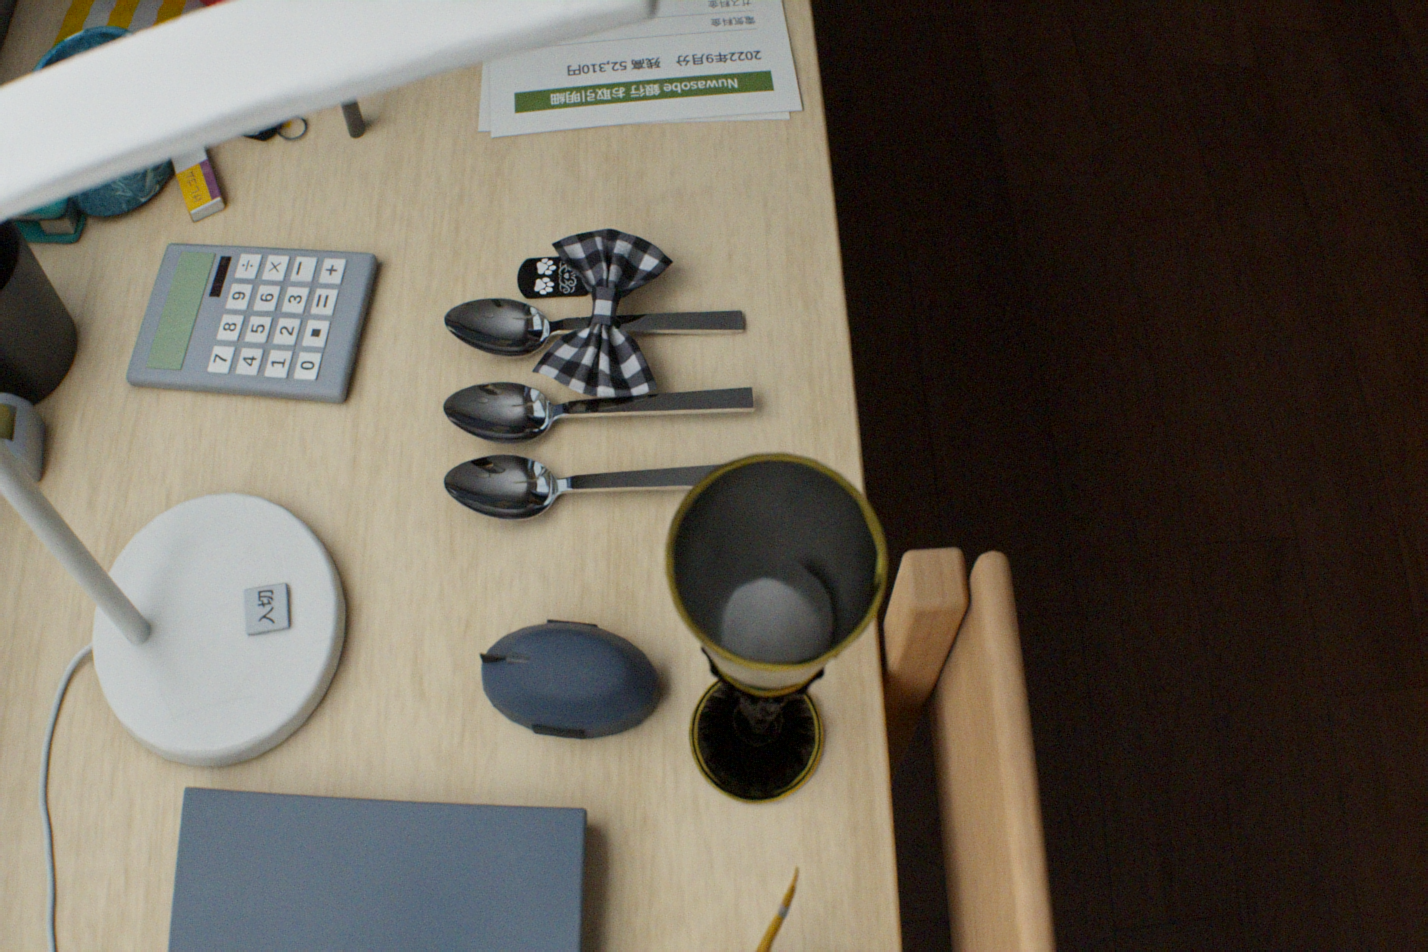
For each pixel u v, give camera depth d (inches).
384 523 31.69
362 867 27.38
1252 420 64.84
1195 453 64.12
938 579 27.49
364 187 35.78
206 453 32.54
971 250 69.08
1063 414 65.08
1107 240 69.35
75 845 28.48
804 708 29.16
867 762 29.19
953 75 74.09
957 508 63.11
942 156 71.65
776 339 33.57
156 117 16.20
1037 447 64.36
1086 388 65.67
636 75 37.10
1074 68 74.42
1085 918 55.09
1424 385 65.64
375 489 32.06
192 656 29.70
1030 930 23.78
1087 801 57.23
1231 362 66.24
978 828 27.29
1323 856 55.66
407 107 36.91
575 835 27.65
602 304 32.63
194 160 35.80
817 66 37.32
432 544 31.46
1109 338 66.85
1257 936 54.34
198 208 35.12
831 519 23.19
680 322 33.51
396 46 15.97
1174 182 71.01
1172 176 71.18
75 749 29.42
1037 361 66.32
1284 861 55.67
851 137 72.21
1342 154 72.10
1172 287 68.13
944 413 65.18
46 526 24.83
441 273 34.55
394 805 27.93
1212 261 68.83
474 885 27.23
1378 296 67.97
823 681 29.97
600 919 27.88
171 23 16.90
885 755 29.27
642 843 28.55
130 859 28.37
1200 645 60.04
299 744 29.50
